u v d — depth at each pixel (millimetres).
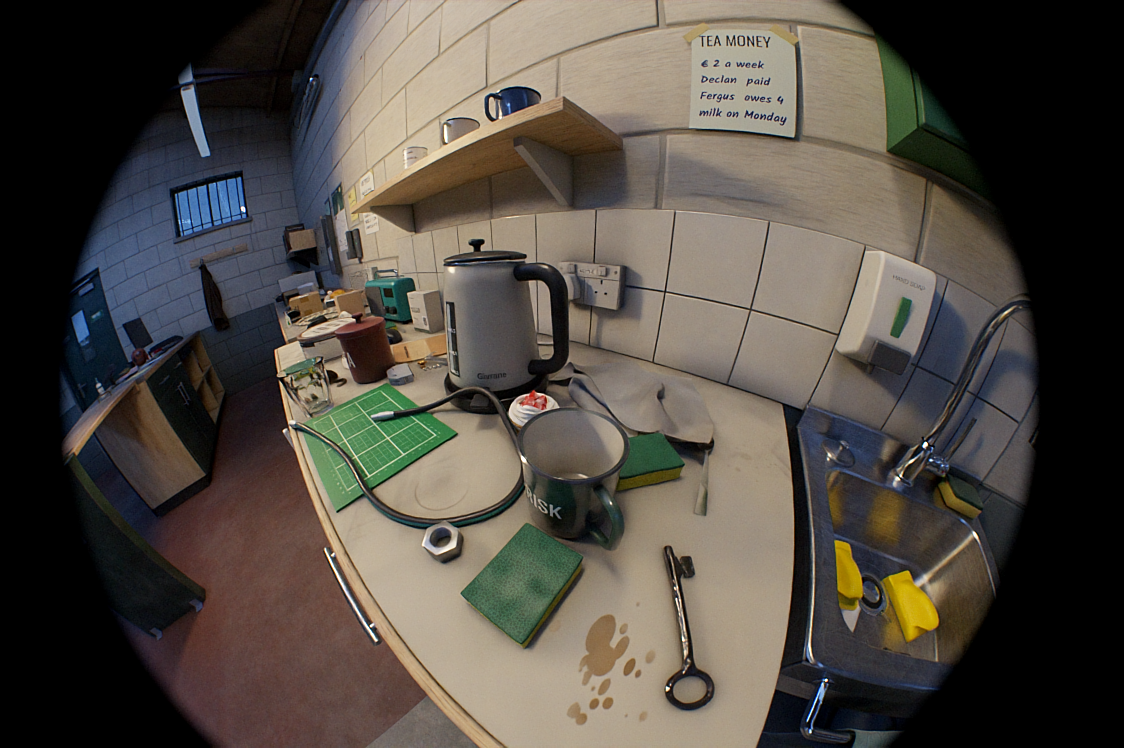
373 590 168
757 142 255
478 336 343
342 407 394
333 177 1157
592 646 144
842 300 276
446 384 423
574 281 519
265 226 1915
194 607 456
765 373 404
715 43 186
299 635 591
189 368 1412
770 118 219
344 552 193
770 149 249
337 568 264
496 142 351
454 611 164
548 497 191
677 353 498
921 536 193
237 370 2159
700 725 88
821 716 269
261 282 2126
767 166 266
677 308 460
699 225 370
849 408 321
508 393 390
